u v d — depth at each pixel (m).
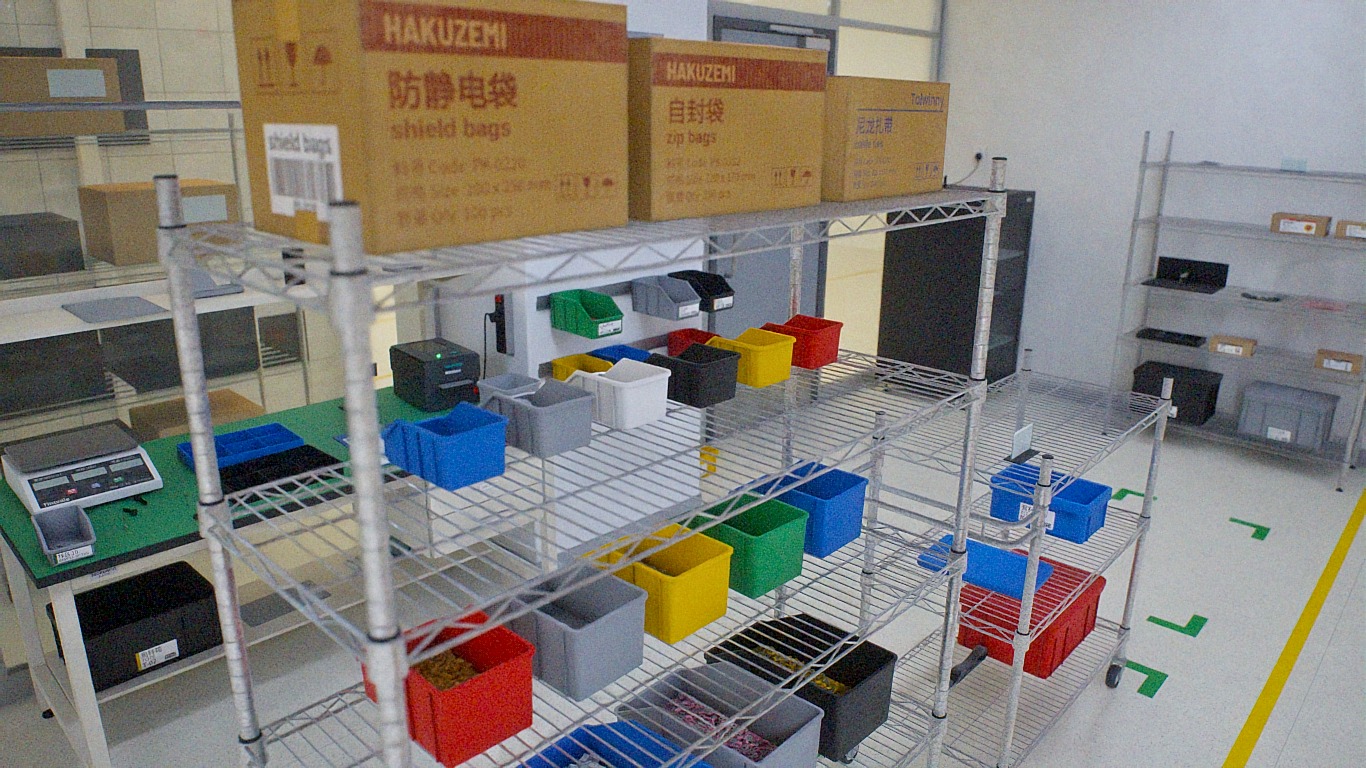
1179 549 3.772
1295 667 2.948
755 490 1.778
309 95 0.848
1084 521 2.516
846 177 1.335
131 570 2.106
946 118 1.534
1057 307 5.646
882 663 1.814
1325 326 4.670
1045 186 5.544
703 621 1.469
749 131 1.165
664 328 3.662
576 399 1.261
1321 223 4.292
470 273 3.128
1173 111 4.966
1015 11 5.446
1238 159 4.795
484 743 1.174
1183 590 3.443
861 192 1.374
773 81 1.176
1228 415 5.087
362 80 0.781
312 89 0.842
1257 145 4.719
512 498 2.926
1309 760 2.509
